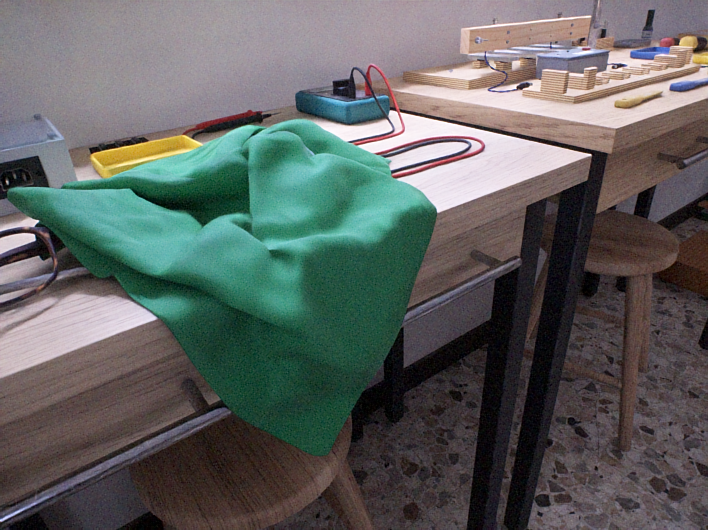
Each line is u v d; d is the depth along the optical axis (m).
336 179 0.374
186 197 0.375
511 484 0.881
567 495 1.000
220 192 0.377
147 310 0.281
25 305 0.293
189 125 0.709
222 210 0.394
